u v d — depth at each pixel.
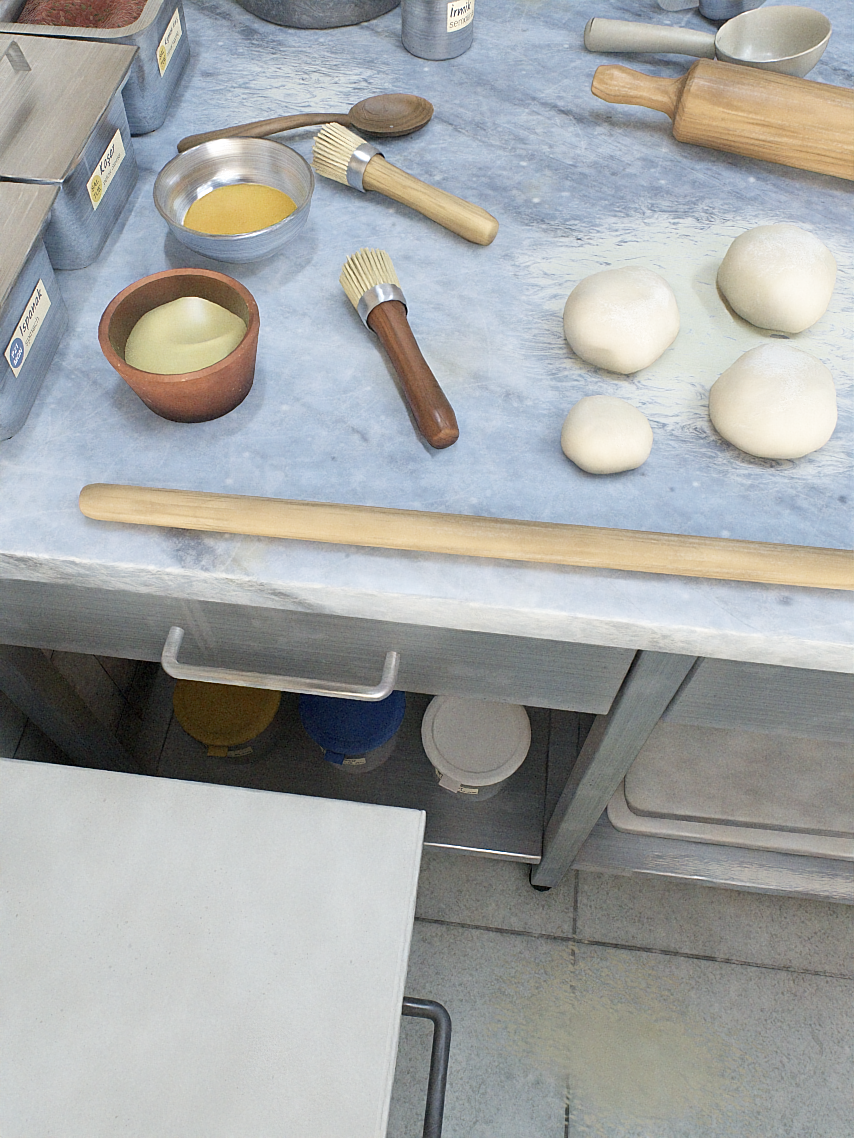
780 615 0.574
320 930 0.726
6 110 0.680
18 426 0.642
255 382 0.676
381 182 0.761
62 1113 0.660
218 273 0.647
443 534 0.577
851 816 1.069
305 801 0.780
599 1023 1.292
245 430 0.652
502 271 0.739
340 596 0.592
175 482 0.627
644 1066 1.264
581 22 0.935
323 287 0.729
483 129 0.839
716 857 1.219
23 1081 0.670
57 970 0.710
